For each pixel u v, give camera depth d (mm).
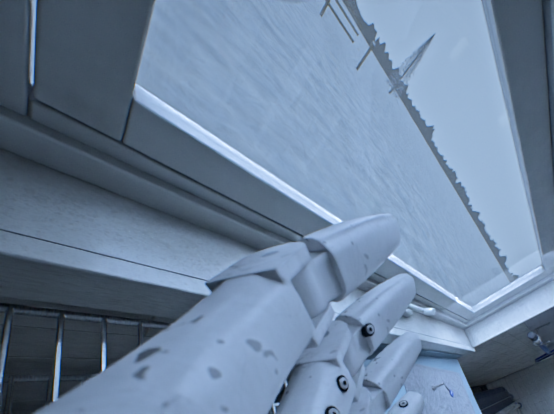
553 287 1005
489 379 3476
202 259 316
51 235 217
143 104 233
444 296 826
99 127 235
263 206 355
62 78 204
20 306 234
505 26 271
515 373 3937
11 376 310
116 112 230
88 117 227
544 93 349
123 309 275
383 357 79
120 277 242
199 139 269
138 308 281
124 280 245
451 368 1049
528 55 302
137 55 207
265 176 332
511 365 2724
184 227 317
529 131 393
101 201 258
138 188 276
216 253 336
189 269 297
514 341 1436
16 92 203
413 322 759
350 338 58
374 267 59
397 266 590
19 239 201
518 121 372
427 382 811
